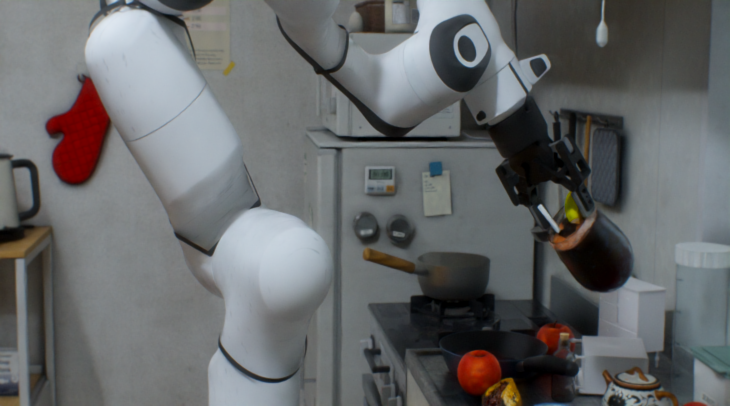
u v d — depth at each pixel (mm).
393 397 2090
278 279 1066
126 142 1084
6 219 2847
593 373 1692
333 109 2624
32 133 3103
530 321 2363
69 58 3094
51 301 3131
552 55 2620
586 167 1342
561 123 2553
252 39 3164
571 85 2476
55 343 3183
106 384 3219
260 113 3193
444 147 2638
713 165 1774
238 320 1115
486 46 1292
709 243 1649
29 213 2915
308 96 3208
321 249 1096
